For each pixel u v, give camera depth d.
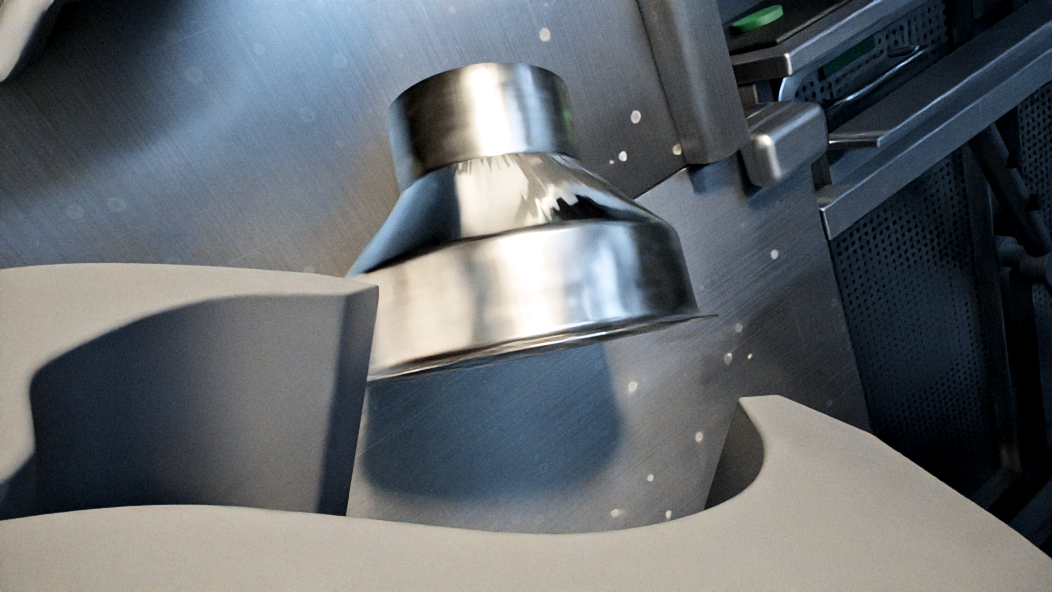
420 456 0.280
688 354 0.343
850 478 0.051
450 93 0.190
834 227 0.375
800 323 0.380
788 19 0.392
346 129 0.236
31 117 0.195
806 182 0.356
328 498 0.096
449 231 0.160
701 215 0.326
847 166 0.392
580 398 0.315
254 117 0.222
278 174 0.229
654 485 0.353
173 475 0.060
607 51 0.280
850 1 0.377
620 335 0.262
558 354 0.303
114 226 0.210
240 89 0.218
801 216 0.361
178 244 0.219
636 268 0.165
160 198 0.214
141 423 0.053
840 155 0.387
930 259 0.588
